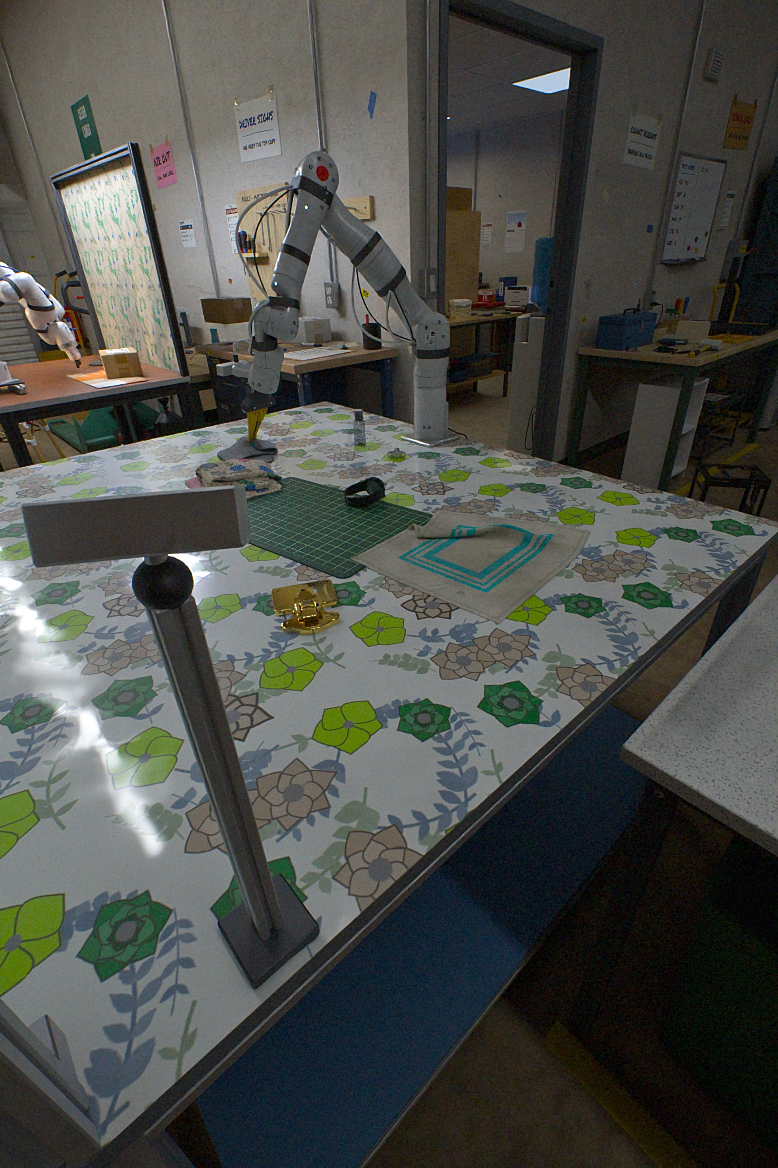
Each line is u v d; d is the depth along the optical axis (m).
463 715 0.633
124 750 0.602
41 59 4.019
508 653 0.728
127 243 2.419
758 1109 0.878
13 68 4.476
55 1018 0.389
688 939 1.175
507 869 1.084
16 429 2.101
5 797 0.553
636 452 3.299
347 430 1.686
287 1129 0.769
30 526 0.227
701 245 3.799
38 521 0.227
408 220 2.120
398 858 0.485
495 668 0.703
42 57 3.994
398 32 1.858
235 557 0.986
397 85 1.936
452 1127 0.933
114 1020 0.387
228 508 0.237
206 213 3.158
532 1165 0.892
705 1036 0.903
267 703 0.659
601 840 1.131
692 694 0.704
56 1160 0.320
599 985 0.913
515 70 4.461
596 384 3.540
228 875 0.476
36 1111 0.282
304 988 0.450
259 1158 0.745
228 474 1.232
